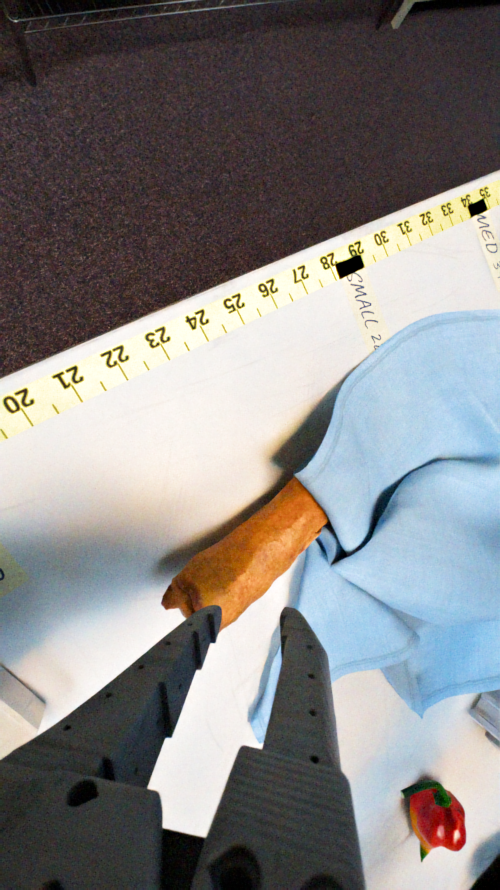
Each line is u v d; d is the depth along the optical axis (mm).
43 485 152
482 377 252
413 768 238
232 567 152
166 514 172
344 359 209
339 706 213
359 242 211
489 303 256
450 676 246
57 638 155
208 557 157
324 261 203
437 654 241
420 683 235
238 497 186
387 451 220
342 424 181
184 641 91
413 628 232
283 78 1166
